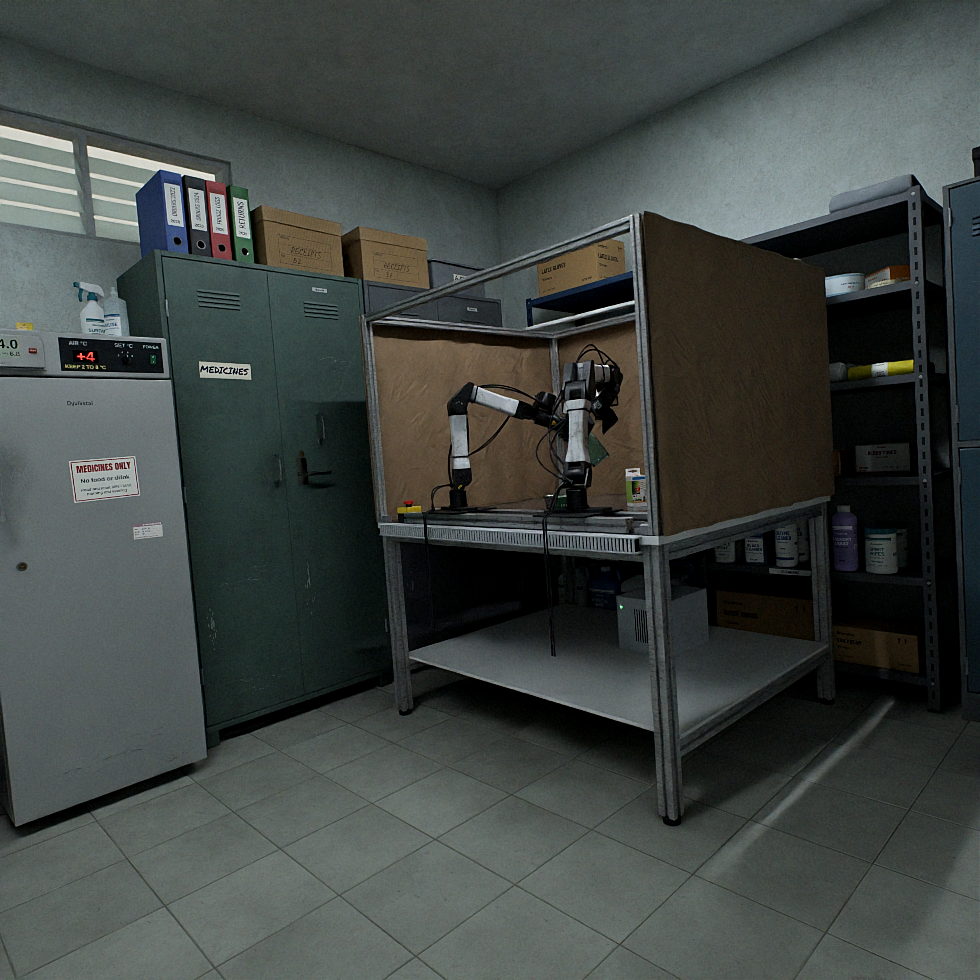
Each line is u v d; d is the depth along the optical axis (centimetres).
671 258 177.3
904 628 253.5
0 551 195.2
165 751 225.8
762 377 212.1
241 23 252.2
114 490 216.1
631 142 357.2
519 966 135.7
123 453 218.1
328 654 288.1
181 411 247.3
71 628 207.3
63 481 206.4
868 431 287.9
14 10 236.5
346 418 295.9
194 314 251.1
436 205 395.0
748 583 307.8
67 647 206.5
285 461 275.2
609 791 201.3
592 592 346.6
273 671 270.7
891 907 144.6
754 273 208.8
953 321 223.8
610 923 146.0
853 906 145.7
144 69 276.3
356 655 297.7
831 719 239.6
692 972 131.0
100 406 213.7
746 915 145.4
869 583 293.0
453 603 337.3
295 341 279.4
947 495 269.5
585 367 208.4
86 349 211.4
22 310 253.6
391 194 372.6
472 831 185.4
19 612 198.2
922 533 236.5
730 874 159.3
